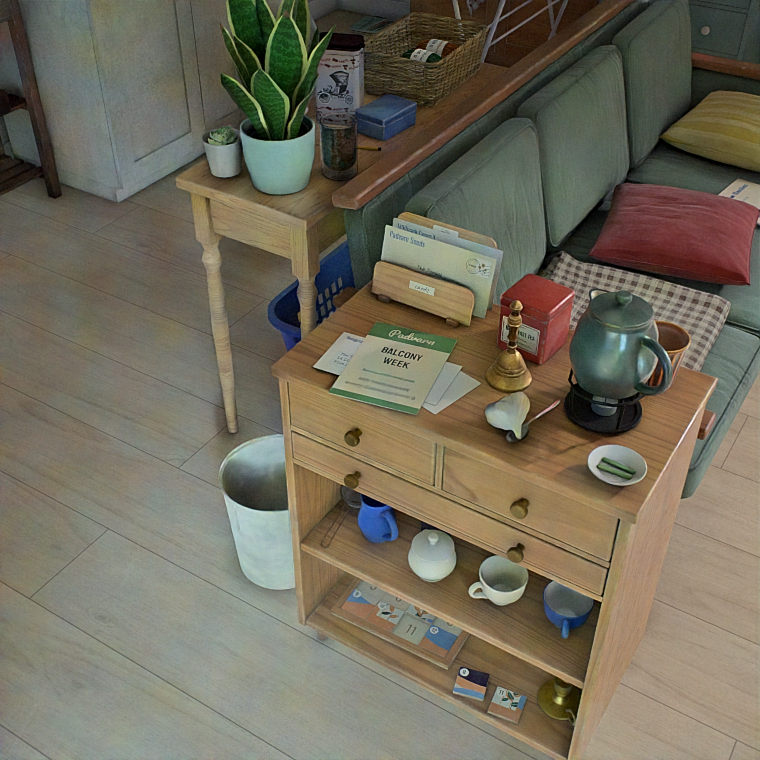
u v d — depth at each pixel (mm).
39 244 3359
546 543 1504
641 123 2800
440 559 1766
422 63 2344
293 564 2142
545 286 1619
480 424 1509
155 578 2219
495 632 1726
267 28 1881
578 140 2464
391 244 1761
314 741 1905
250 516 2036
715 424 2020
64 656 2057
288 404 1669
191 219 3497
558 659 1683
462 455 1499
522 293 1603
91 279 3189
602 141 2567
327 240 2156
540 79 2561
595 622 1744
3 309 3053
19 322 2999
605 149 2595
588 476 1420
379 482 1645
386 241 1765
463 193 2026
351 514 1947
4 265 3253
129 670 2030
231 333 2957
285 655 2059
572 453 1458
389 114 2265
